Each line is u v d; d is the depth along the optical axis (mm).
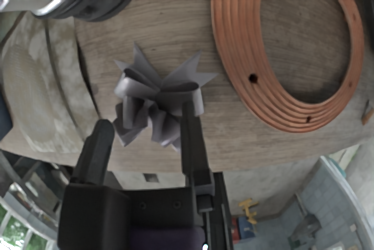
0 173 358
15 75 87
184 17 105
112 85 140
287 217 2026
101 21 99
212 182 71
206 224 462
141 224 53
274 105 130
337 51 100
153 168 209
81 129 158
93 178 97
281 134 174
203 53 124
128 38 114
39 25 68
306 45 107
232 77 118
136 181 1639
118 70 131
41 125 157
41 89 110
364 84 113
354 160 1514
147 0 93
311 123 139
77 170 88
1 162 396
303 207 1597
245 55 105
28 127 151
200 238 52
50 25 78
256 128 169
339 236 680
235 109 155
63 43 99
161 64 130
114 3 79
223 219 510
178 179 1583
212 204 79
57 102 128
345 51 96
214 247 390
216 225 474
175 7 99
